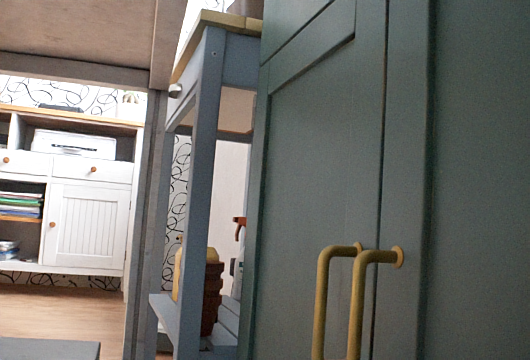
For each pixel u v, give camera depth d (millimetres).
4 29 744
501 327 264
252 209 711
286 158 622
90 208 2461
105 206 2490
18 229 2685
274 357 587
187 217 772
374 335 371
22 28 737
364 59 435
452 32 332
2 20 708
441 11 346
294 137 603
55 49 830
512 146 271
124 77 901
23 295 2378
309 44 567
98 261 2445
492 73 292
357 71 446
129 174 2531
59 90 2862
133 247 877
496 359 264
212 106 795
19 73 858
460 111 317
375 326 372
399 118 372
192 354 751
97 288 2829
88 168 2463
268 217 664
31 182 2497
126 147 2931
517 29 275
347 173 461
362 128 426
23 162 2357
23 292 2464
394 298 352
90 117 2466
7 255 2358
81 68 881
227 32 823
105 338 1702
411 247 340
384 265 370
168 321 923
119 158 2953
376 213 389
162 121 911
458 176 313
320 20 543
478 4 309
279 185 636
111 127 2648
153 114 909
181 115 1084
